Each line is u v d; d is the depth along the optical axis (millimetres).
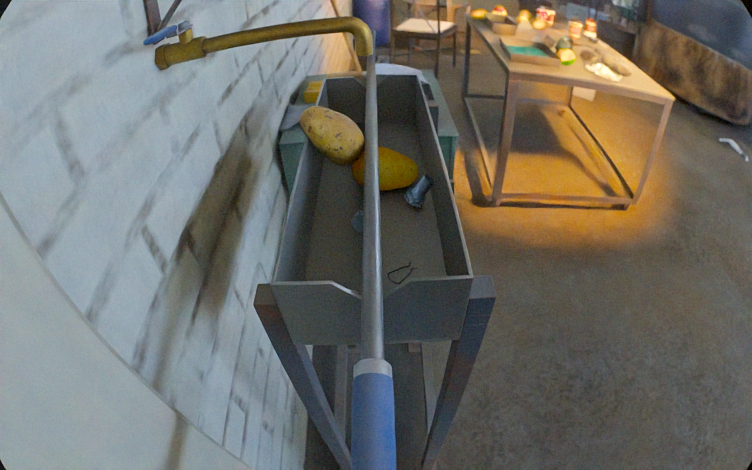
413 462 995
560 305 1366
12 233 138
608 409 1034
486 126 2375
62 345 175
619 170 2014
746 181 1974
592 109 2637
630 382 1089
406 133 722
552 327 1299
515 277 1481
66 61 213
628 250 1544
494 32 1684
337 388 918
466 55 2310
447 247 455
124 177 323
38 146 197
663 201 1796
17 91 163
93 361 204
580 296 1387
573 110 2375
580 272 1475
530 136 2283
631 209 1752
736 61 2123
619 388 1082
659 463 842
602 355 1187
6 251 133
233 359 591
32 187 195
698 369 1056
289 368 484
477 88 2847
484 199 1837
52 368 161
